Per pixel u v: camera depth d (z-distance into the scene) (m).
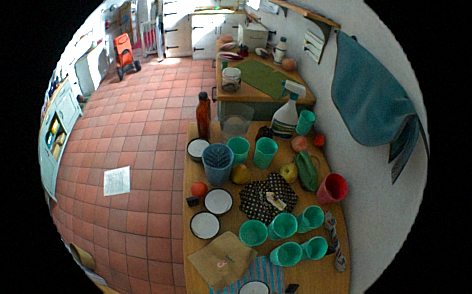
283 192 0.582
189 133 0.764
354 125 0.407
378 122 0.302
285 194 0.583
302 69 0.897
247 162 0.697
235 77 0.698
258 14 1.594
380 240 0.321
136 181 1.395
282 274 0.443
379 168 0.405
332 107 0.670
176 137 1.715
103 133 1.681
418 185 0.194
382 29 0.224
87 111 1.905
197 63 2.644
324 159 0.730
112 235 1.056
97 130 1.702
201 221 0.506
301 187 0.644
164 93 2.129
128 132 1.714
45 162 0.847
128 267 0.917
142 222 1.188
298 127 0.789
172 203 1.321
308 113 0.777
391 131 0.258
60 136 1.349
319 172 0.688
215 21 2.207
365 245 0.395
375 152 0.427
